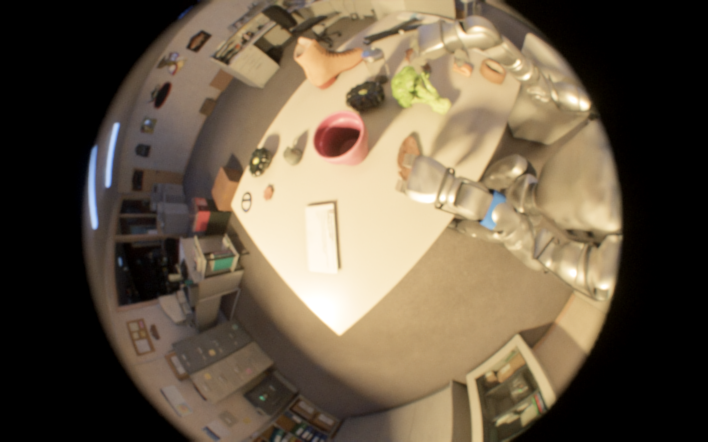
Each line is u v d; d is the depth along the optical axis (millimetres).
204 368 916
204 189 2344
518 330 728
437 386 970
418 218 414
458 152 366
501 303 839
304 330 1479
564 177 105
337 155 465
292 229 558
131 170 1288
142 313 768
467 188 202
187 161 3082
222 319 2126
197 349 1062
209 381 807
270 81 1705
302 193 540
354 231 477
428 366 1030
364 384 1250
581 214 65
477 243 942
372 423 930
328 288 512
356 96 410
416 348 1082
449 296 1010
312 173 525
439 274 1043
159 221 2250
